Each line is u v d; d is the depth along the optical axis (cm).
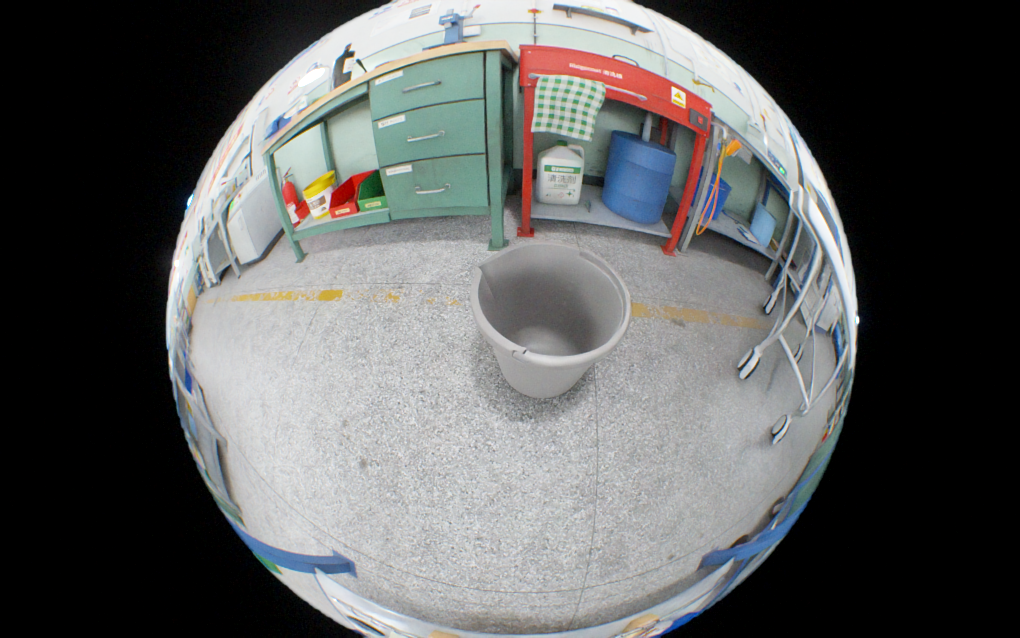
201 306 101.7
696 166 64.2
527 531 44.6
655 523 41.6
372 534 39.6
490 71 42.9
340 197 92.7
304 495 40.8
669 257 100.5
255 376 62.2
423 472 52.9
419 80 43.1
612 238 105.8
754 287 94.1
